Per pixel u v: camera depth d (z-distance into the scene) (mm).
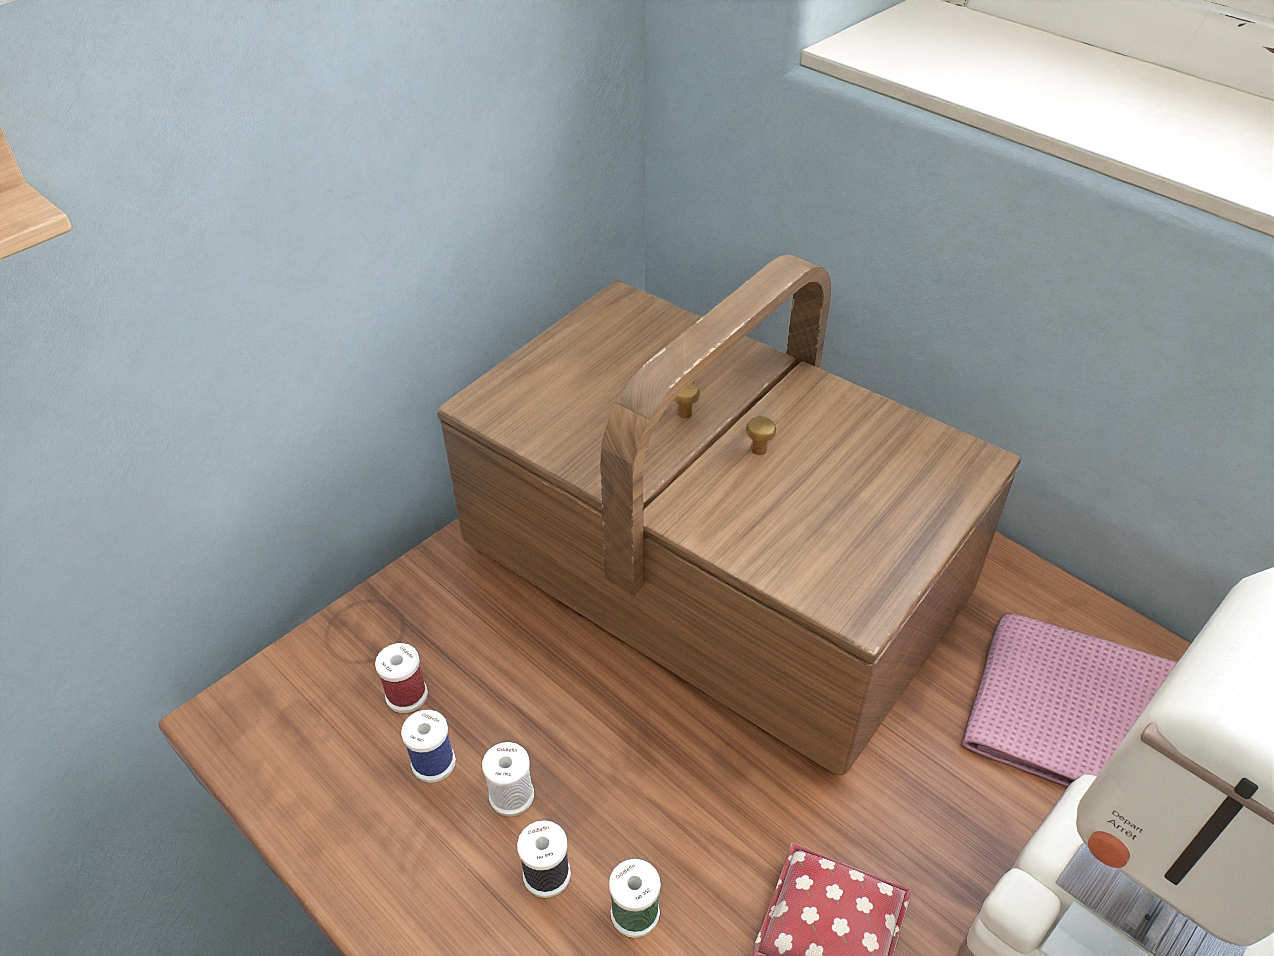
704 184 869
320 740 695
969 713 705
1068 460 752
